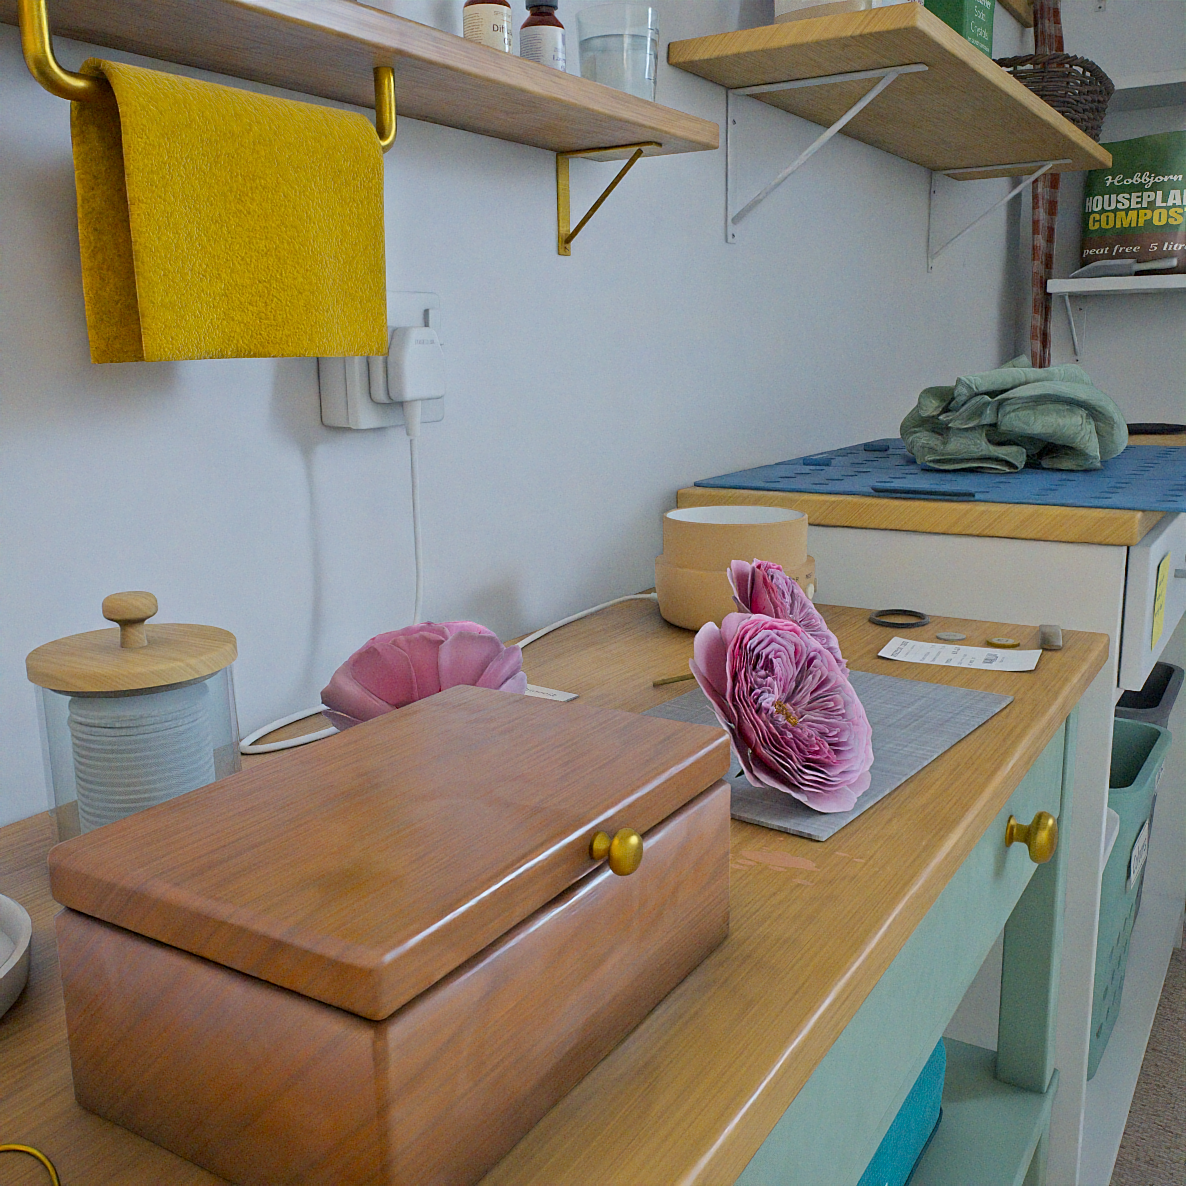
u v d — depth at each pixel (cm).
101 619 63.7
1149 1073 163.1
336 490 78.0
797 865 49.7
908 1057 56.1
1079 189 225.7
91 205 53.4
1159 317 222.5
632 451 110.7
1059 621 97.8
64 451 60.9
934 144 156.0
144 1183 31.3
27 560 59.7
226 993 29.8
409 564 85.0
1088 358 230.3
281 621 74.9
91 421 62.1
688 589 88.6
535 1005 32.7
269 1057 29.3
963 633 88.8
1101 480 111.7
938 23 101.9
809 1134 44.7
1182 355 221.7
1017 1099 91.3
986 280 214.2
